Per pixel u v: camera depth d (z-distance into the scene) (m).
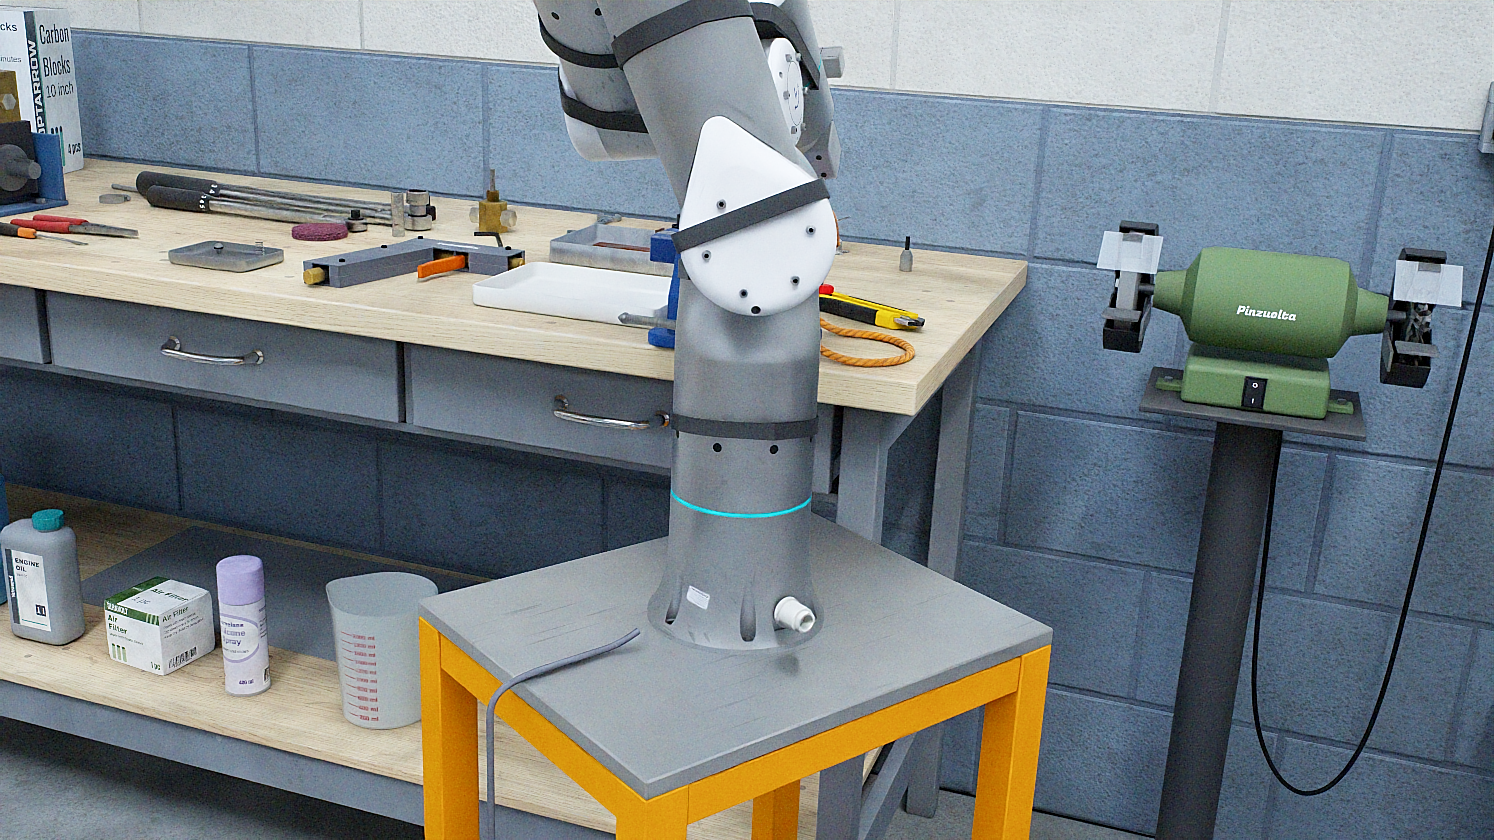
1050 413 2.157
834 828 1.720
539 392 1.691
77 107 2.485
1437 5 1.836
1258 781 2.201
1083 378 2.122
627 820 1.060
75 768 2.343
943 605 1.334
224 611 2.060
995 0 2.018
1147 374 2.089
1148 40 1.965
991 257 2.110
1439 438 1.977
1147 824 2.283
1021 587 2.246
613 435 1.673
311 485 2.669
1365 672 2.100
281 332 1.794
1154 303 1.813
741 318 1.177
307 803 2.275
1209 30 1.935
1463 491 1.985
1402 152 1.895
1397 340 1.781
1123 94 1.995
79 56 2.580
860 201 2.164
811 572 1.392
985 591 2.268
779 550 1.223
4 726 2.456
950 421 2.110
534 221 2.228
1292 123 1.934
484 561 2.582
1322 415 1.737
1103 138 2.019
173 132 2.556
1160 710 2.227
